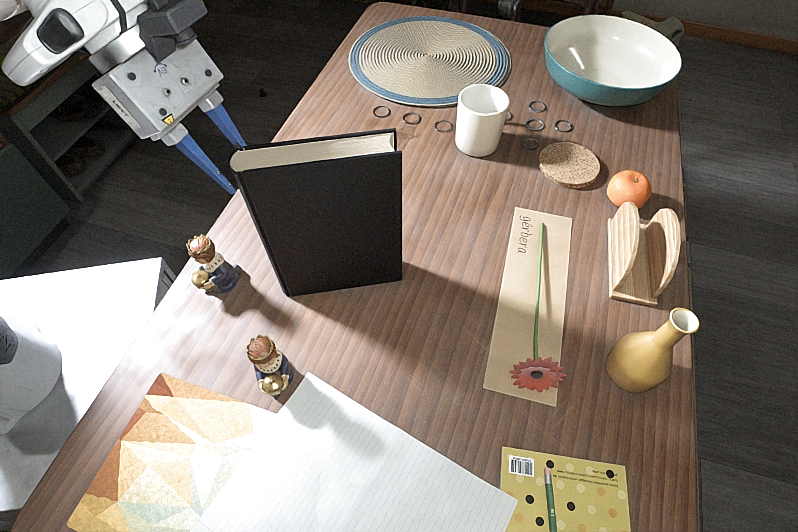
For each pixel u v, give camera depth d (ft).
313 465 1.634
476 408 1.758
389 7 3.510
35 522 1.535
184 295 2.054
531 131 2.670
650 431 1.700
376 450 1.661
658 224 2.065
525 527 1.510
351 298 2.040
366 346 1.908
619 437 1.690
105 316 2.530
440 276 2.102
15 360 2.106
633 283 2.038
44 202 4.863
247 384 1.818
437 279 2.093
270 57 7.469
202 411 1.748
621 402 1.764
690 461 1.637
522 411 1.750
